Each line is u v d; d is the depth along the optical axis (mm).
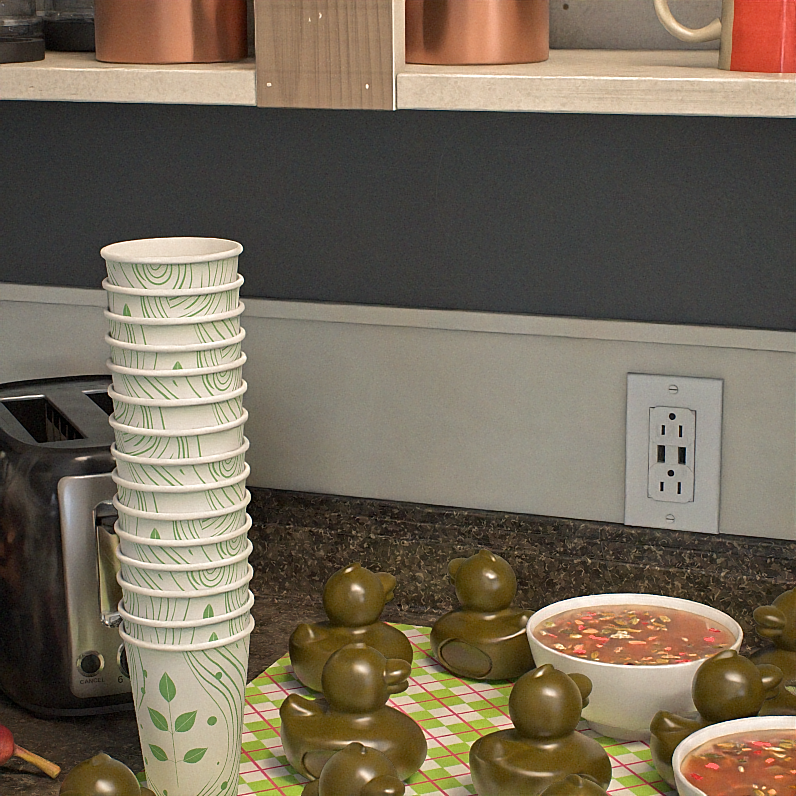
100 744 1262
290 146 1479
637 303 1407
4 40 1323
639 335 1399
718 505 1407
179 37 1225
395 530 1498
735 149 1357
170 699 1128
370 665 1172
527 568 1460
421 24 1197
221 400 1093
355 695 1168
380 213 1464
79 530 1259
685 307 1394
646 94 1080
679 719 1163
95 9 1252
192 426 1090
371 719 1177
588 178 1400
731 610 1409
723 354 1386
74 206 1559
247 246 1511
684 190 1376
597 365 1422
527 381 1444
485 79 1111
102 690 1283
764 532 1403
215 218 1515
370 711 1178
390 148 1450
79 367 1583
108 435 1313
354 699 1169
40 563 1265
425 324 1458
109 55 1242
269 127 1482
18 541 1272
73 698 1283
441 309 1456
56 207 1565
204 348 1080
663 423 1405
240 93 1169
